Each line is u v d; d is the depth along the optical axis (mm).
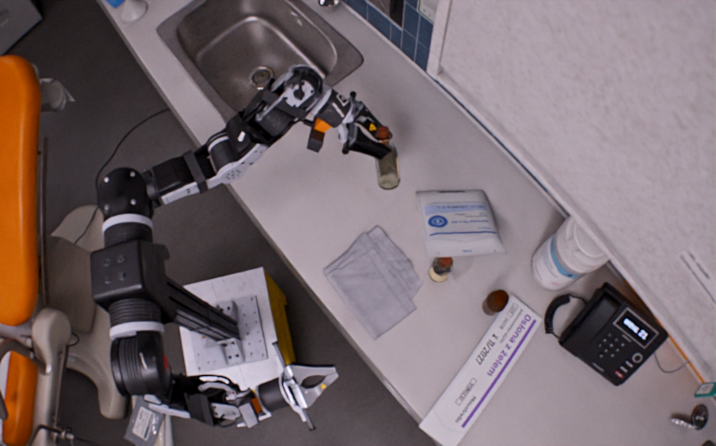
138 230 800
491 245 987
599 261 859
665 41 297
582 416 977
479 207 1086
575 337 958
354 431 1790
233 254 2037
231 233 2069
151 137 2241
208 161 910
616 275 1087
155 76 1304
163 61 1322
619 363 960
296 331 1927
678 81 309
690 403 966
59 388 1288
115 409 1700
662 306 515
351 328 1061
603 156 448
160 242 2058
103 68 2411
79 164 2204
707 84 284
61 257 1561
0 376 1180
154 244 828
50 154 2232
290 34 1517
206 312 1149
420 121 1233
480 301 1076
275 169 1192
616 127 406
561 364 1021
